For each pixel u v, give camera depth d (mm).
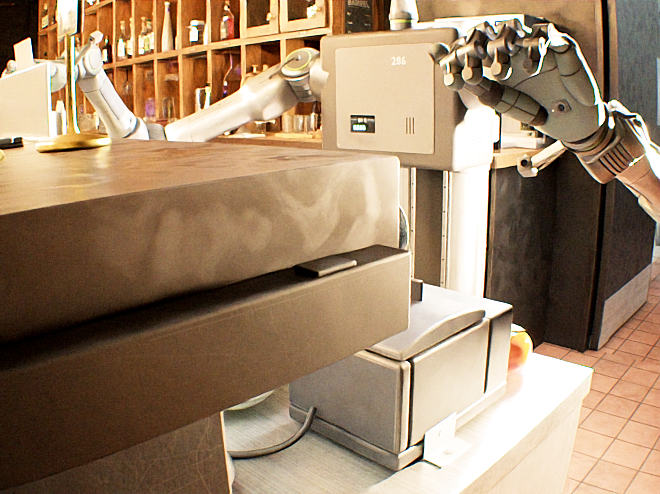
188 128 1424
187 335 205
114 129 1325
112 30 4635
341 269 260
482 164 1277
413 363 492
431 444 533
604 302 2443
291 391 590
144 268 216
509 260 2241
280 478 506
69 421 176
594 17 2184
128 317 206
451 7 2671
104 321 202
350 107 1317
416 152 1231
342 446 557
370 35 1247
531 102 551
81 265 198
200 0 3697
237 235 245
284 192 260
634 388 2122
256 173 250
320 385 555
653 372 2233
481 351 574
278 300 234
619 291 2588
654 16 2604
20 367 163
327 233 283
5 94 676
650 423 1850
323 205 278
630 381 2184
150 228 216
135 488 224
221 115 1422
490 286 2163
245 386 228
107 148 418
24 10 6884
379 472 513
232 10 3497
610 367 2327
